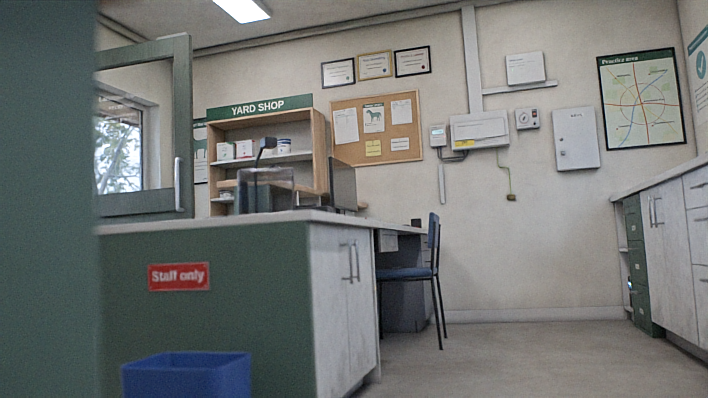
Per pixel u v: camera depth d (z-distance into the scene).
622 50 3.886
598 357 2.593
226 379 1.322
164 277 1.744
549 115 4.005
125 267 1.798
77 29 0.453
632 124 3.822
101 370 1.795
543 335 3.315
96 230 0.458
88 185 0.453
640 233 3.106
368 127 4.403
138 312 1.768
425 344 3.256
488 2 4.162
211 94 4.896
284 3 4.122
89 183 0.454
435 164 4.231
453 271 4.121
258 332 1.633
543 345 2.994
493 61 4.162
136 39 4.489
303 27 4.586
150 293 1.760
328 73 4.563
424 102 4.299
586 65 3.954
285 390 1.592
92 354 0.441
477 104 4.121
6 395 0.360
